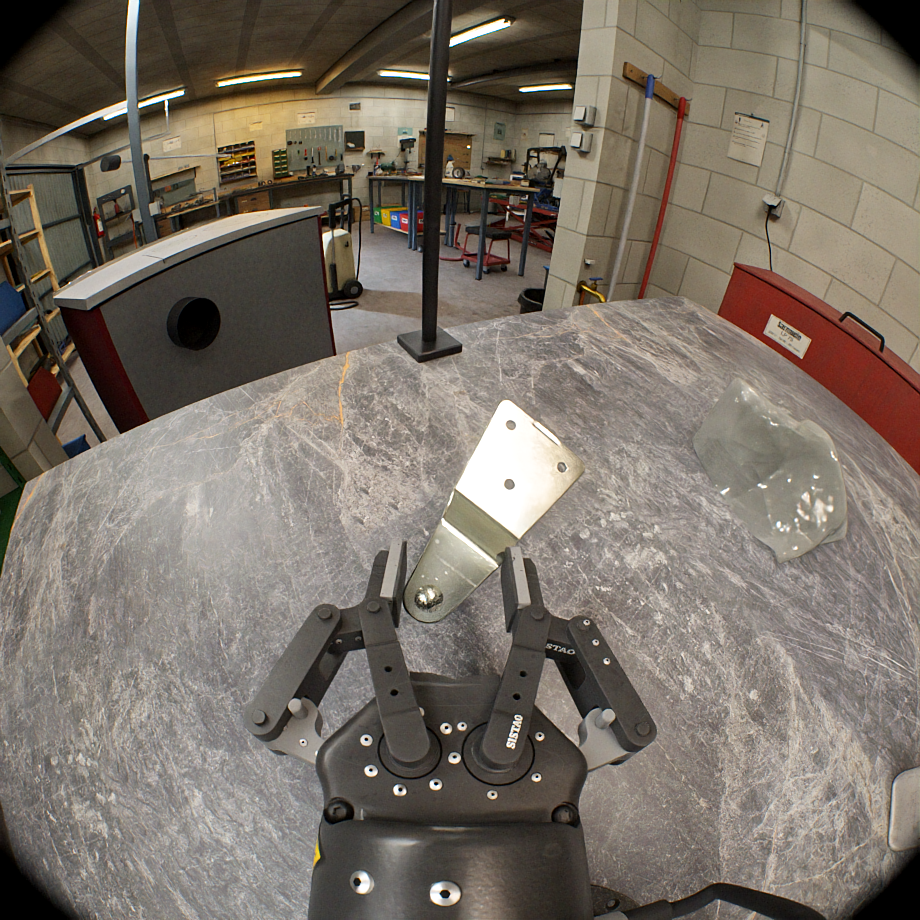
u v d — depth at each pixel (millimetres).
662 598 217
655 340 520
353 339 2062
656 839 105
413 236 3602
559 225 1152
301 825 111
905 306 512
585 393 386
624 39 556
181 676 156
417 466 294
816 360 618
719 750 138
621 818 119
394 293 2647
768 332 715
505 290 2826
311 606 204
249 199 4068
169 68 1466
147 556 208
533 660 111
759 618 200
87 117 953
